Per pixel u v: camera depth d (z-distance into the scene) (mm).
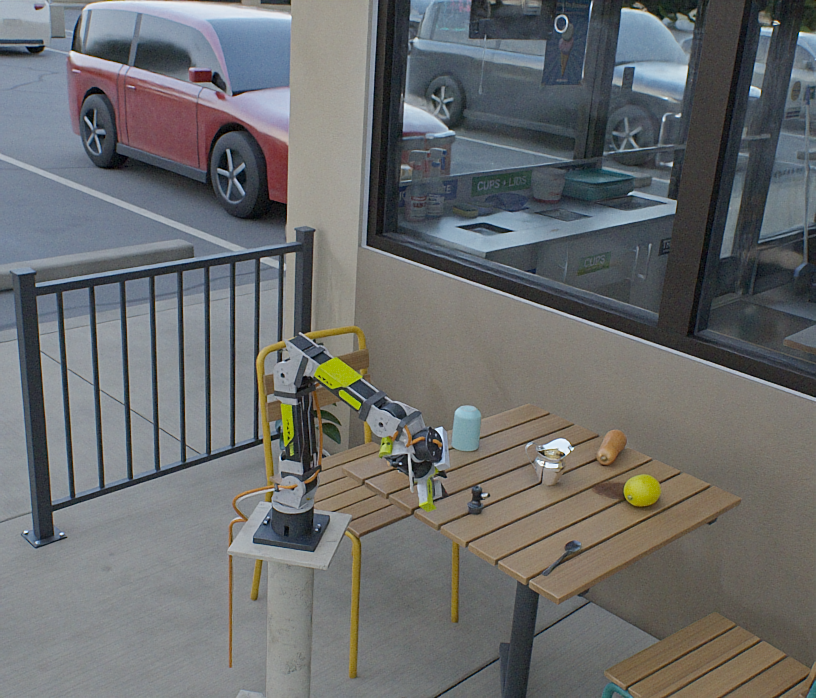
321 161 3710
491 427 2673
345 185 3642
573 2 4588
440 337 3454
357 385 2069
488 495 2208
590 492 2367
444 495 2152
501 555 2081
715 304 6409
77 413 4267
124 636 2894
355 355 3048
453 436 2536
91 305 3212
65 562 3223
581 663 2920
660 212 4370
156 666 2781
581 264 4003
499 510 2257
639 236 4247
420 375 3569
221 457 3978
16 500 3563
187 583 3160
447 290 3382
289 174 3862
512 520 2220
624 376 2935
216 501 3652
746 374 2698
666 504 2337
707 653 2264
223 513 3576
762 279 6728
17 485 3663
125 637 2890
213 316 5547
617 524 2234
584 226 4013
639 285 4369
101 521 3470
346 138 3584
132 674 2743
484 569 3351
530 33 4290
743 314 6257
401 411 2049
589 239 3991
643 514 2285
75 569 3190
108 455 3929
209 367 3623
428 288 3446
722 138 2609
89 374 4670
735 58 2534
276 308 5749
